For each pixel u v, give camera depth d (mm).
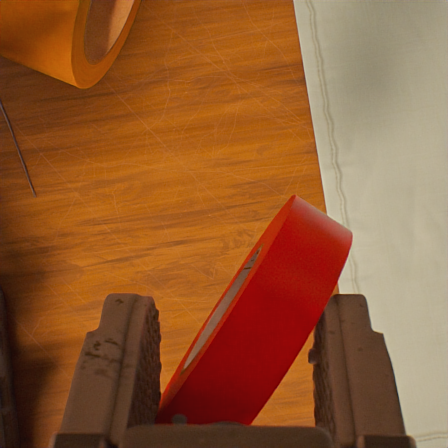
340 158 473
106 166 474
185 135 477
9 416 437
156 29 486
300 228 183
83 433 144
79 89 481
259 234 468
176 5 488
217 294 463
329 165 473
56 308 463
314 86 479
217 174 473
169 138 476
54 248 468
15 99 481
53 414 454
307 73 481
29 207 471
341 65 481
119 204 471
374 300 461
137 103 480
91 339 166
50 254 467
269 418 453
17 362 459
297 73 481
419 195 470
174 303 463
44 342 460
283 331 170
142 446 109
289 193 471
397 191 470
